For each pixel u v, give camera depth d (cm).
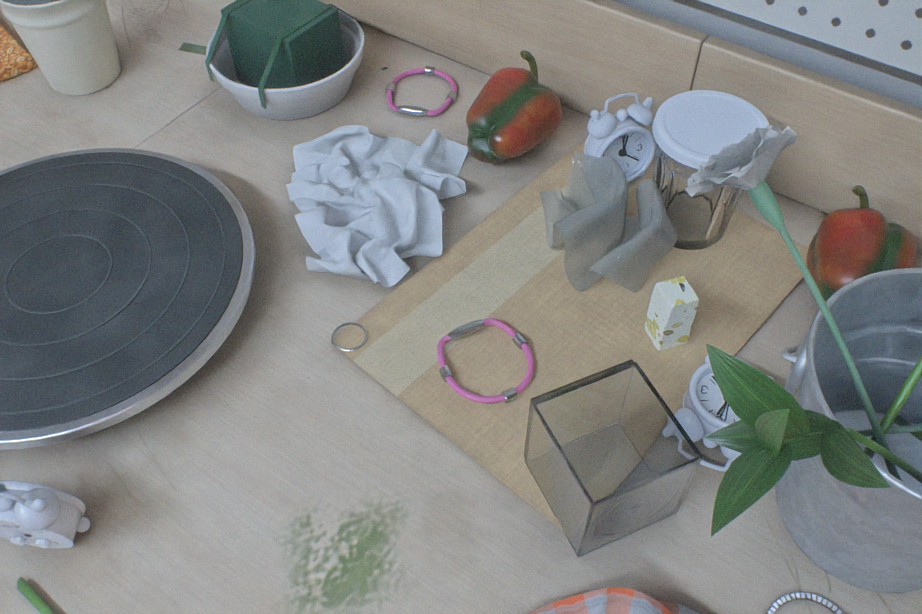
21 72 88.5
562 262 70.3
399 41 91.5
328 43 81.2
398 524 56.3
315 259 69.7
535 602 52.8
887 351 54.5
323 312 67.8
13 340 61.1
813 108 68.0
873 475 33.4
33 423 56.7
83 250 66.7
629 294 68.0
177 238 67.4
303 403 62.4
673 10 72.7
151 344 60.8
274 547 55.3
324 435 60.6
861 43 61.3
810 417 39.7
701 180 45.2
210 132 82.2
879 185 69.0
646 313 66.8
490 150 74.3
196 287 64.1
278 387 63.3
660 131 64.1
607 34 75.2
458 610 52.6
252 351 65.4
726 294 67.9
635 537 55.4
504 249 71.3
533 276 69.4
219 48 85.1
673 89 74.8
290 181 77.6
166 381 58.9
